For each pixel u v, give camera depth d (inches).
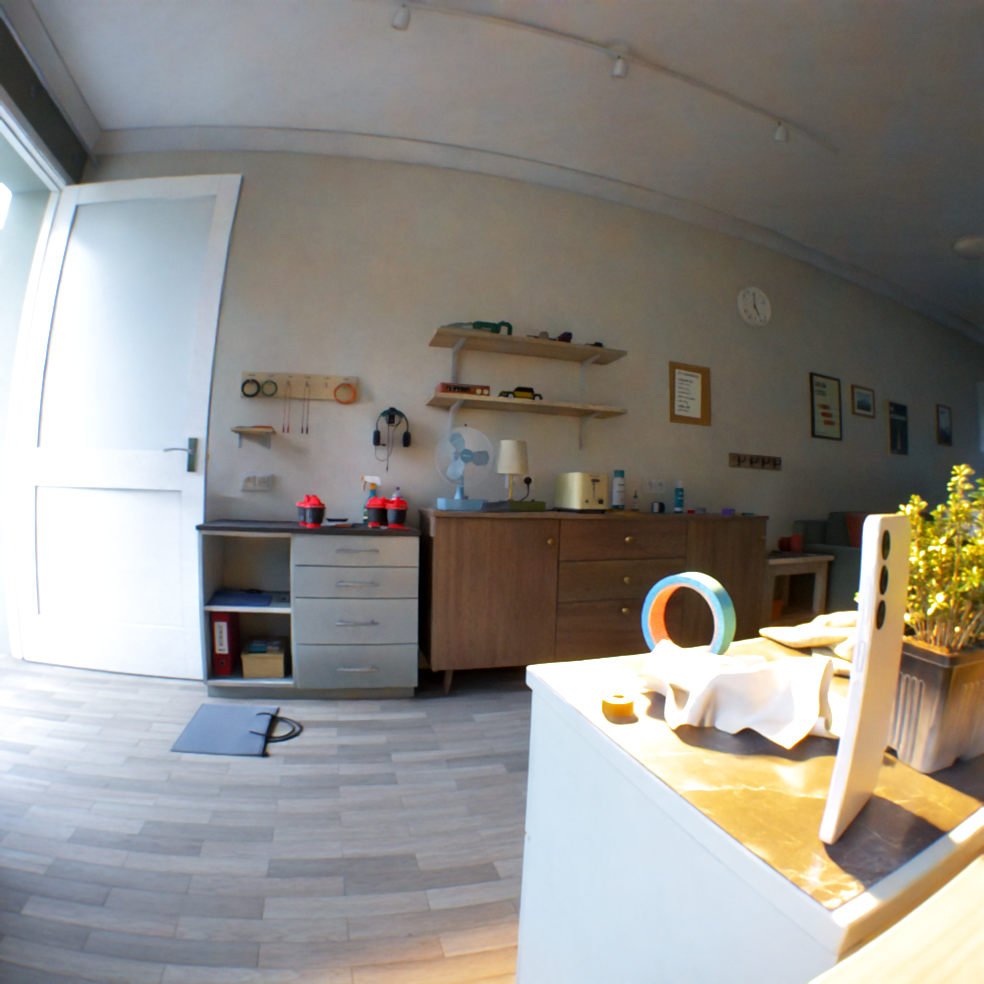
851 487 136.74
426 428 102.72
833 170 92.57
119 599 80.00
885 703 8.91
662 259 118.45
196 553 82.88
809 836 8.27
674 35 64.51
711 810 9.78
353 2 59.64
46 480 76.49
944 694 9.37
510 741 70.19
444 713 79.53
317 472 96.91
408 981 27.63
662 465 117.40
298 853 41.50
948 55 50.67
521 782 58.65
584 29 65.79
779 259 130.00
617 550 94.72
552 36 66.49
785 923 6.95
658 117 86.72
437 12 63.01
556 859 16.83
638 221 116.83
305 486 96.27
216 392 91.50
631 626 95.57
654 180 109.74
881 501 141.34
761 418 126.23
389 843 45.00
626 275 115.50
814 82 68.00
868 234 116.01
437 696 86.76
